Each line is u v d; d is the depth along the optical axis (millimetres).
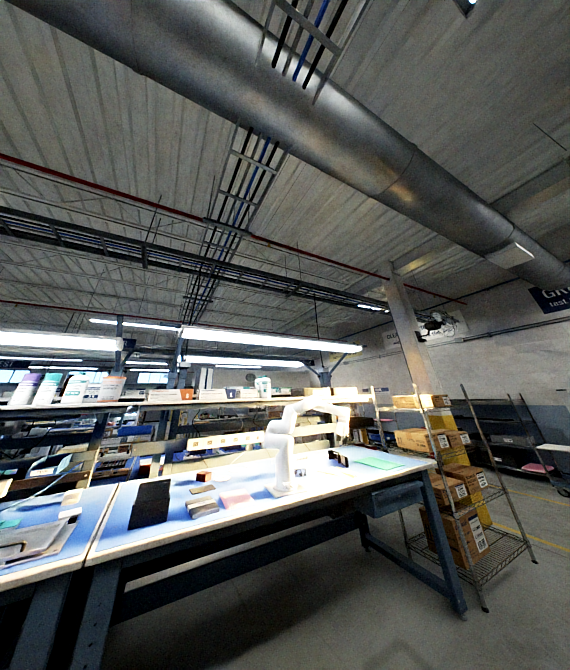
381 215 3073
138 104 1866
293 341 1695
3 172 2348
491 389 3827
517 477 3093
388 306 3231
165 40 871
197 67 945
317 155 1317
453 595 1213
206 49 900
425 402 1872
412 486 1346
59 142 2104
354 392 2004
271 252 3798
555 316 3340
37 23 1455
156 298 5381
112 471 1585
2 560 650
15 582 608
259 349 11224
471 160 2366
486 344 4001
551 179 2025
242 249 3717
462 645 1060
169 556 1444
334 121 1161
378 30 1516
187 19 838
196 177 2466
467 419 3655
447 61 1674
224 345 10175
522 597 1297
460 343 4360
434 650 1043
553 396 3214
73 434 1354
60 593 652
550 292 3422
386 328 5925
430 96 1870
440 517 1382
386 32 1513
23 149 2170
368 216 3068
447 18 1483
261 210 2956
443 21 1495
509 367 3679
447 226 1897
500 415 3667
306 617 1217
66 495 1047
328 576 1490
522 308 3674
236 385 7168
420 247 3044
